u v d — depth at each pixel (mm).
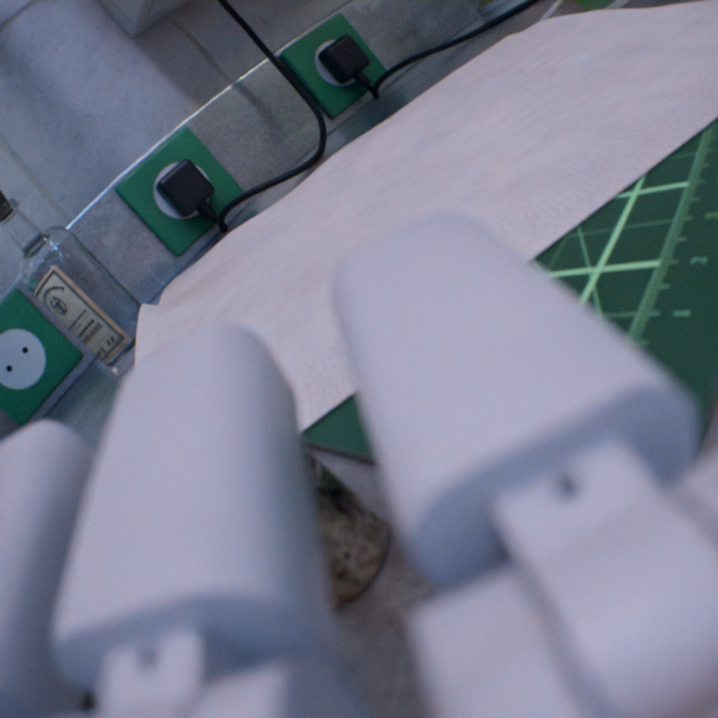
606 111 150
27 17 394
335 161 355
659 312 83
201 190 445
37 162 428
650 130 125
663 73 145
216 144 476
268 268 254
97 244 438
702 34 150
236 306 240
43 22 403
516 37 340
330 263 200
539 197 135
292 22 524
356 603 83
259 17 506
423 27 562
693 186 99
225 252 365
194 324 262
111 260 446
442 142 231
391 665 70
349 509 84
